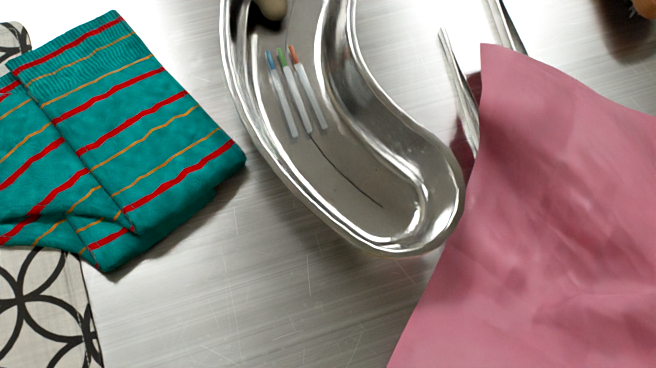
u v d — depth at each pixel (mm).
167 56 425
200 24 434
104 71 403
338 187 407
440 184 388
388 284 393
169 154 383
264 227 396
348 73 401
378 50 440
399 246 395
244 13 430
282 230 397
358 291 390
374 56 438
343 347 379
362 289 390
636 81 450
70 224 375
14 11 425
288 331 379
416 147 389
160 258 385
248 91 417
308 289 387
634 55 456
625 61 454
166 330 373
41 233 374
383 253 355
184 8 437
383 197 408
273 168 364
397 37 444
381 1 452
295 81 427
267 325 379
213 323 377
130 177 376
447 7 455
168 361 369
